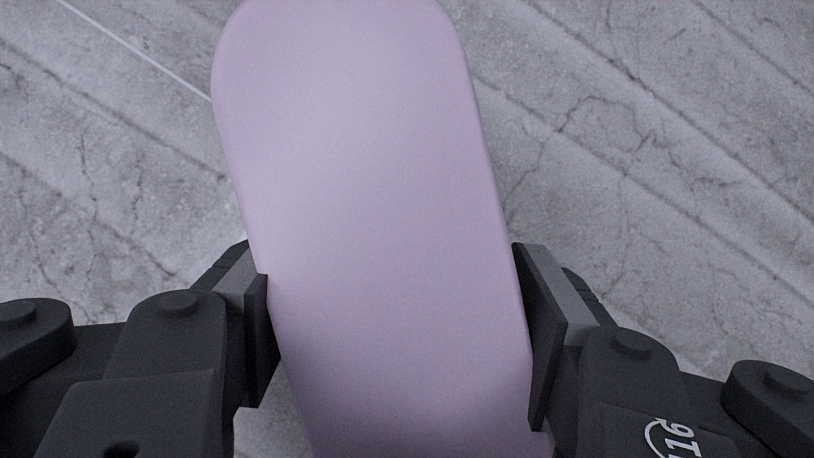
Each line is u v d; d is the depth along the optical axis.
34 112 0.107
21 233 0.108
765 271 0.124
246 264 0.080
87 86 0.107
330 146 0.077
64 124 0.107
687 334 0.123
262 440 0.115
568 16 0.116
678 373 0.060
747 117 0.121
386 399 0.080
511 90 0.116
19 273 0.108
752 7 0.120
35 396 0.055
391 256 0.078
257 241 0.076
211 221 0.111
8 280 0.108
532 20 0.115
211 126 0.110
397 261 0.079
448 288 0.080
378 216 0.078
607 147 0.119
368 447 0.080
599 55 0.117
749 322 0.125
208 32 0.109
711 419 0.059
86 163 0.108
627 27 0.117
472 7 0.114
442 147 0.078
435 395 0.080
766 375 0.059
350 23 0.076
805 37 0.121
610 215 0.120
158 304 0.061
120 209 0.109
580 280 0.096
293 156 0.076
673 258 0.122
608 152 0.119
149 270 0.111
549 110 0.117
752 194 0.123
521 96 0.116
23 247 0.108
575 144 0.118
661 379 0.058
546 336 0.076
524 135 0.117
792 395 0.056
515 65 0.115
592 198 0.119
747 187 0.122
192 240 0.111
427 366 0.080
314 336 0.078
